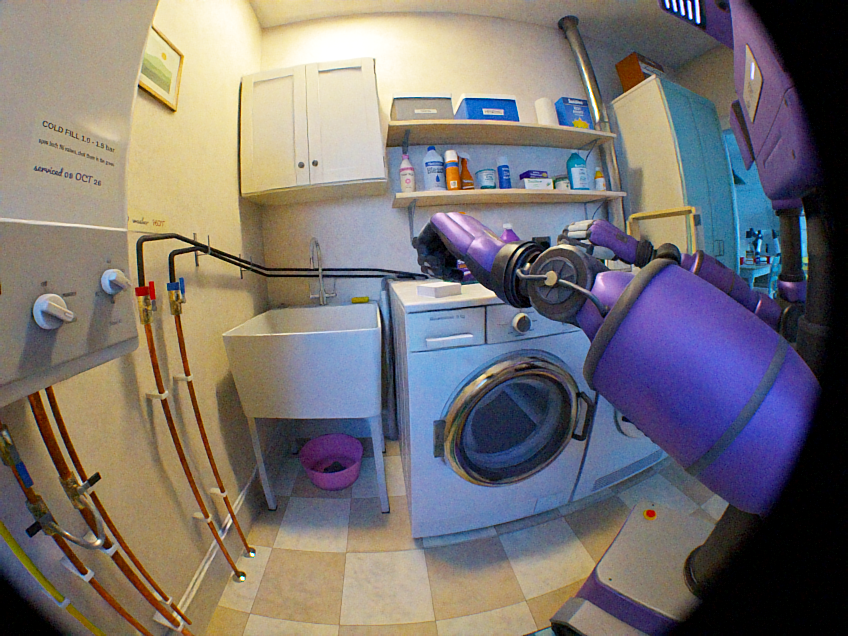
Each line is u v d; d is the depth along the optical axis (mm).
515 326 712
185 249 743
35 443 243
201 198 914
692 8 200
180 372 725
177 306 674
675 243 1037
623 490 737
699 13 193
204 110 899
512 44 1389
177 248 772
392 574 664
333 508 1010
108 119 223
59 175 171
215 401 886
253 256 1371
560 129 1171
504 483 721
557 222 1464
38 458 238
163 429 600
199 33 778
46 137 148
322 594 588
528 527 751
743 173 2296
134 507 413
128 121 256
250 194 1223
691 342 109
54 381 157
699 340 104
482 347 744
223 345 1003
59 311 156
